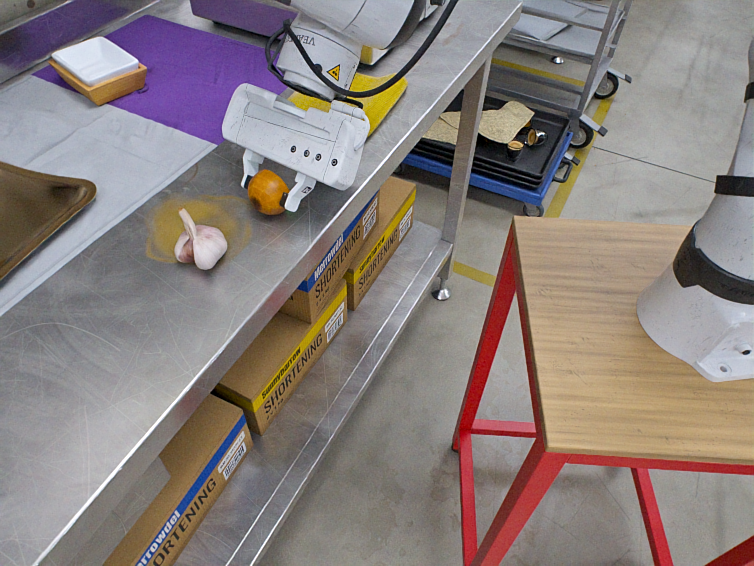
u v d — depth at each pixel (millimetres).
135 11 1070
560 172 2246
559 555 1296
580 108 2202
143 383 543
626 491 1399
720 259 618
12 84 895
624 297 775
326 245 709
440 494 1383
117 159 773
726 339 657
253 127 688
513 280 950
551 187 2182
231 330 587
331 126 626
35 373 548
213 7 1007
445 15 475
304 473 1155
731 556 930
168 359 562
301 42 622
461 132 1347
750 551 884
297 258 658
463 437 1339
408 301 1463
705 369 688
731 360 698
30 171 722
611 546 1312
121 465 490
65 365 555
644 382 686
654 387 681
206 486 1045
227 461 1094
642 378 689
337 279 1273
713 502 1385
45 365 554
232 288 625
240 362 1145
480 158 1955
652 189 2188
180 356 565
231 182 747
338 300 1304
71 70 833
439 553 1293
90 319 593
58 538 449
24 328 583
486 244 1966
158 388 540
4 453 494
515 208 2095
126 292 618
